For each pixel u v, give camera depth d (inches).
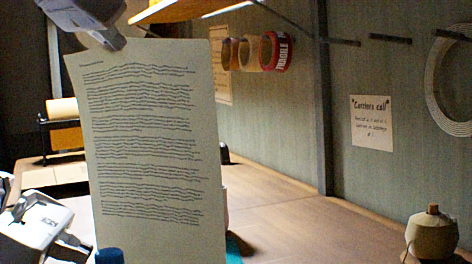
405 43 36.46
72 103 76.50
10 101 115.77
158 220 27.14
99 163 27.45
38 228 24.44
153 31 122.58
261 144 65.26
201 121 24.60
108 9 20.68
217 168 24.85
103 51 24.98
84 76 25.53
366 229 39.85
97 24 21.08
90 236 42.11
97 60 25.10
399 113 39.18
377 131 42.17
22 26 114.23
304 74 52.63
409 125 38.22
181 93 24.71
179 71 24.35
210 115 24.23
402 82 38.32
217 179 24.99
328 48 47.67
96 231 28.52
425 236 30.49
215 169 24.92
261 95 63.38
